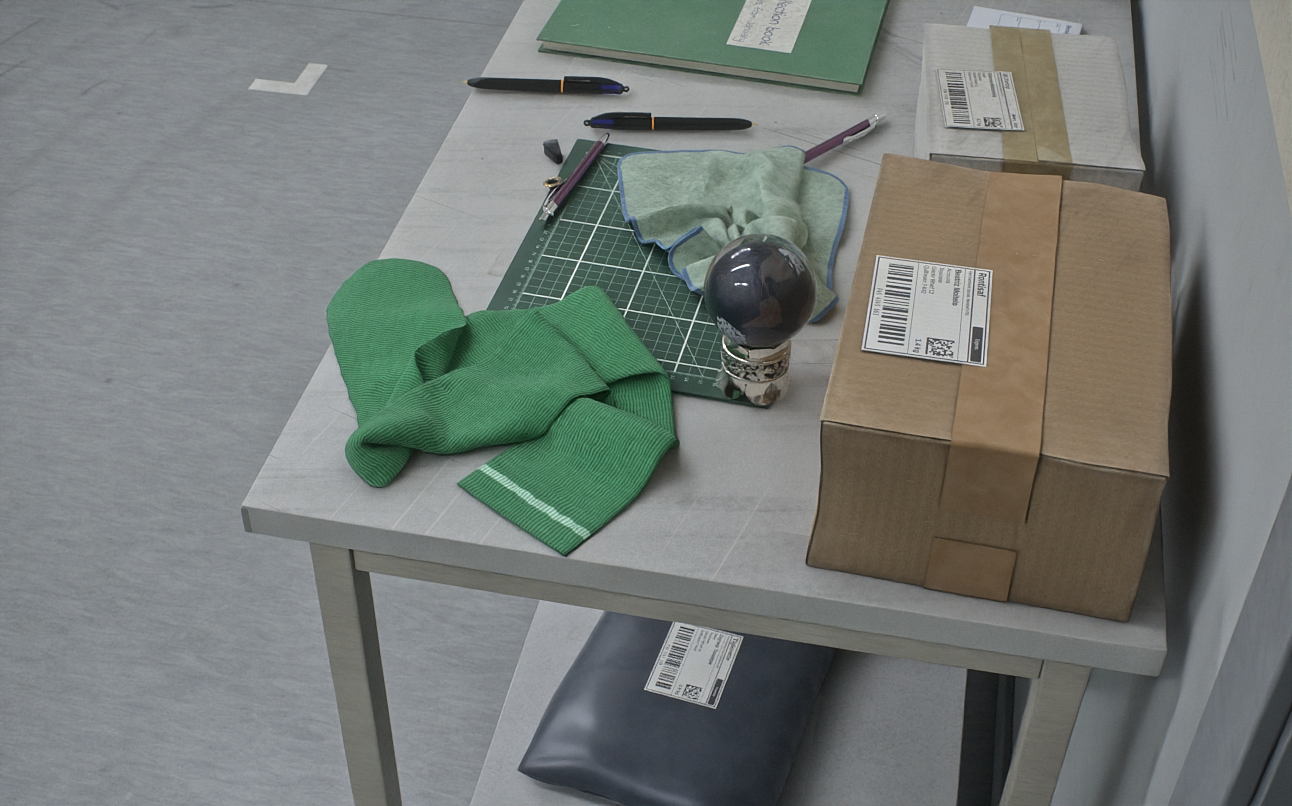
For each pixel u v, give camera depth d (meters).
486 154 1.375
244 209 2.823
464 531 1.039
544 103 1.440
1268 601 0.746
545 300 1.216
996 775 1.897
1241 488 0.906
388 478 1.067
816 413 1.130
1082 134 1.234
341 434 1.107
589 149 1.376
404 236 1.284
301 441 1.101
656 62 1.490
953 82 1.286
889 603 0.997
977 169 1.213
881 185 1.130
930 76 1.297
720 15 1.536
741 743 1.599
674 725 1.613
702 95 1.454
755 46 1.490
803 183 1.336
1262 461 0.865
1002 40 1.346
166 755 1.946
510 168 1.359
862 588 1.007
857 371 0.976
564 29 1.510
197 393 2.451
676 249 1.241
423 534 1.037
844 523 0.994
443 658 2.068
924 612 0.993
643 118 1.398
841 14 1.541
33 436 2.373
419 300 1.216
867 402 0.955
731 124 1.398
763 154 1.334
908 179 1.136
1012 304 1.026
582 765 1.590
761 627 1.069
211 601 2.135
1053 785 1.108
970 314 1.017
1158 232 1.092
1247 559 0.867
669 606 1.074
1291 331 0.840
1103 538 0.951
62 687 2.021
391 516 1.048
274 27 3.324
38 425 2.391
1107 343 1.000
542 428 1.093
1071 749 1.412
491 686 2.035
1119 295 1.037
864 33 1.513
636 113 1.396
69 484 2.297
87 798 1.896
